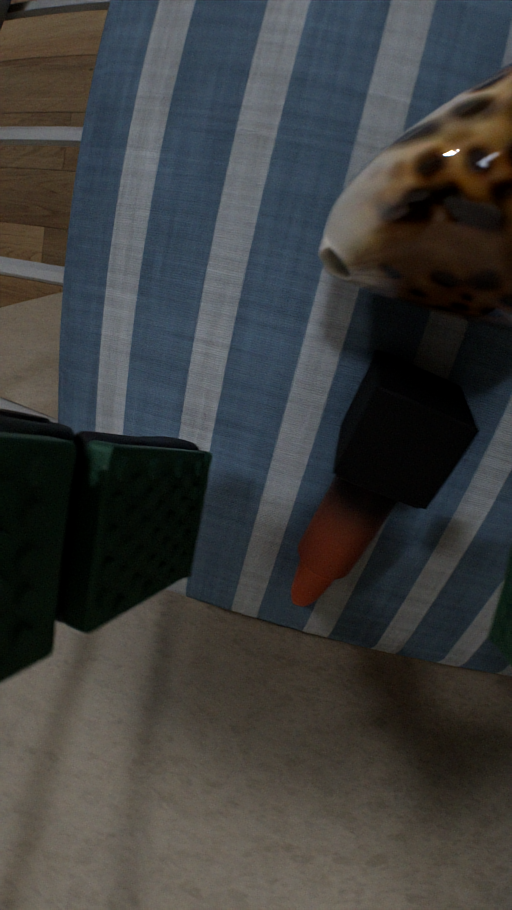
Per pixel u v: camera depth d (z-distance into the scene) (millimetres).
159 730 150
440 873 110
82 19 727
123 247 114
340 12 77
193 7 81
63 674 160
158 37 86
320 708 174
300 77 87
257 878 105
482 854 116
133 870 99
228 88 90
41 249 1006
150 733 147
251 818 125
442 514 130
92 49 761
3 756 121
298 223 103
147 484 58
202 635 197
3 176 933
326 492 123
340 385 119
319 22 79
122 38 87
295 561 149
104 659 172
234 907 95
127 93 94
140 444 58
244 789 135
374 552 141
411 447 95
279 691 178
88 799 117
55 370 424
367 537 117
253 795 133
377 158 58
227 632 202
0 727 130
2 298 1087
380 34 78
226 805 128
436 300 71
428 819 131
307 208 101
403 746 161
